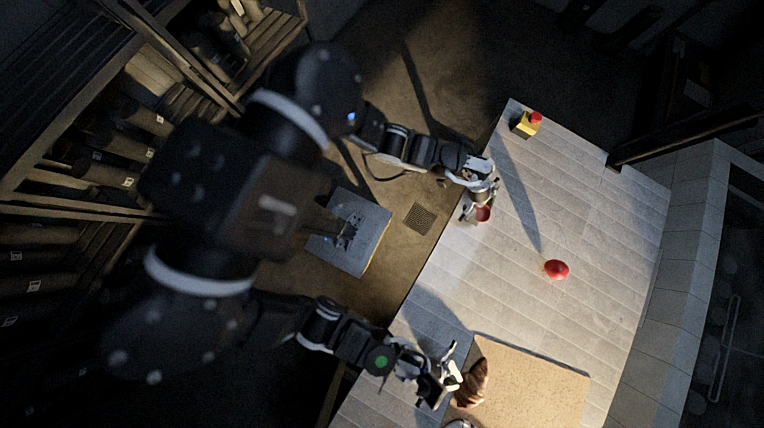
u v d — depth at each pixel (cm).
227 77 87.1
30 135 43.7
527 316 51.4
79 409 88.5
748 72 116.6
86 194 79.5
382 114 29.8
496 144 61.7
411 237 135.0
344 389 116.2
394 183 142.5
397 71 162.7
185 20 81.6
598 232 55.6
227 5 81.8
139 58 75.3
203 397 114.9
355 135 28.6
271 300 24.4
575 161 60.4
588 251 54.5
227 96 85.0
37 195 47.8
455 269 54.3
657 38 150.3
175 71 89.0
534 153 61.0
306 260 132.7
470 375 46.5
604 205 57.3
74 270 71.5
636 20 144.6
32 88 47.2
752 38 122.0
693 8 129.0
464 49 167.8
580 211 57.0
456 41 169.9
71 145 62.6
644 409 53.8
